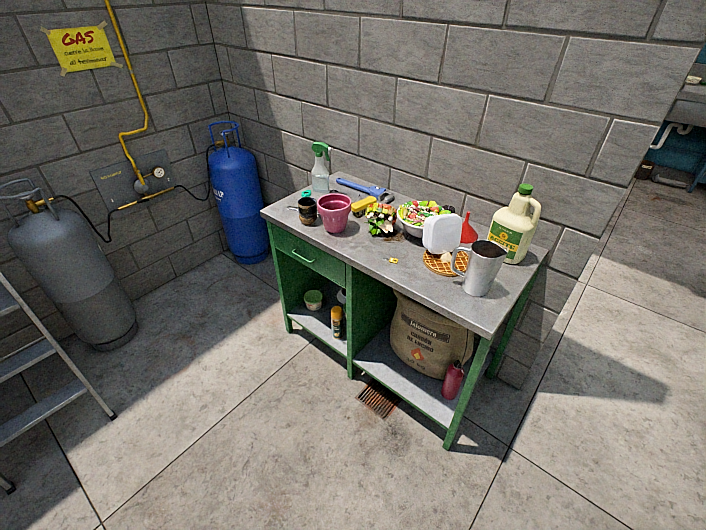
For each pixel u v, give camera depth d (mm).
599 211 1236
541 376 1977
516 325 1708
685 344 2152
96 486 1541
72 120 1759
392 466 1614
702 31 887
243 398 1866
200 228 2582
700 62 3560
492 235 1342
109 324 1973
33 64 1572
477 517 1463
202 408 1821
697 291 2512
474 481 1567
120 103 1886
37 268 1651
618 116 1078
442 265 1323
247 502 1500
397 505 1495
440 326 1520
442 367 1651
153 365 2017
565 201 1292
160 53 1935
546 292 1521
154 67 1940
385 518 1459
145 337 2170
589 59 1056
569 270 1408
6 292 1500
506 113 1275
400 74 1462
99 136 1874
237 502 1500
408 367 1809
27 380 1937
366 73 1564
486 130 1350
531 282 1506
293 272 2001
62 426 1743
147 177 2136
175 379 1949
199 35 2048
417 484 1557
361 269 1360
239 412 1806
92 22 1667
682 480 1572
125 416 1785
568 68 1098
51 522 1438
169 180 2246
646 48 967
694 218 3264
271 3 1708
